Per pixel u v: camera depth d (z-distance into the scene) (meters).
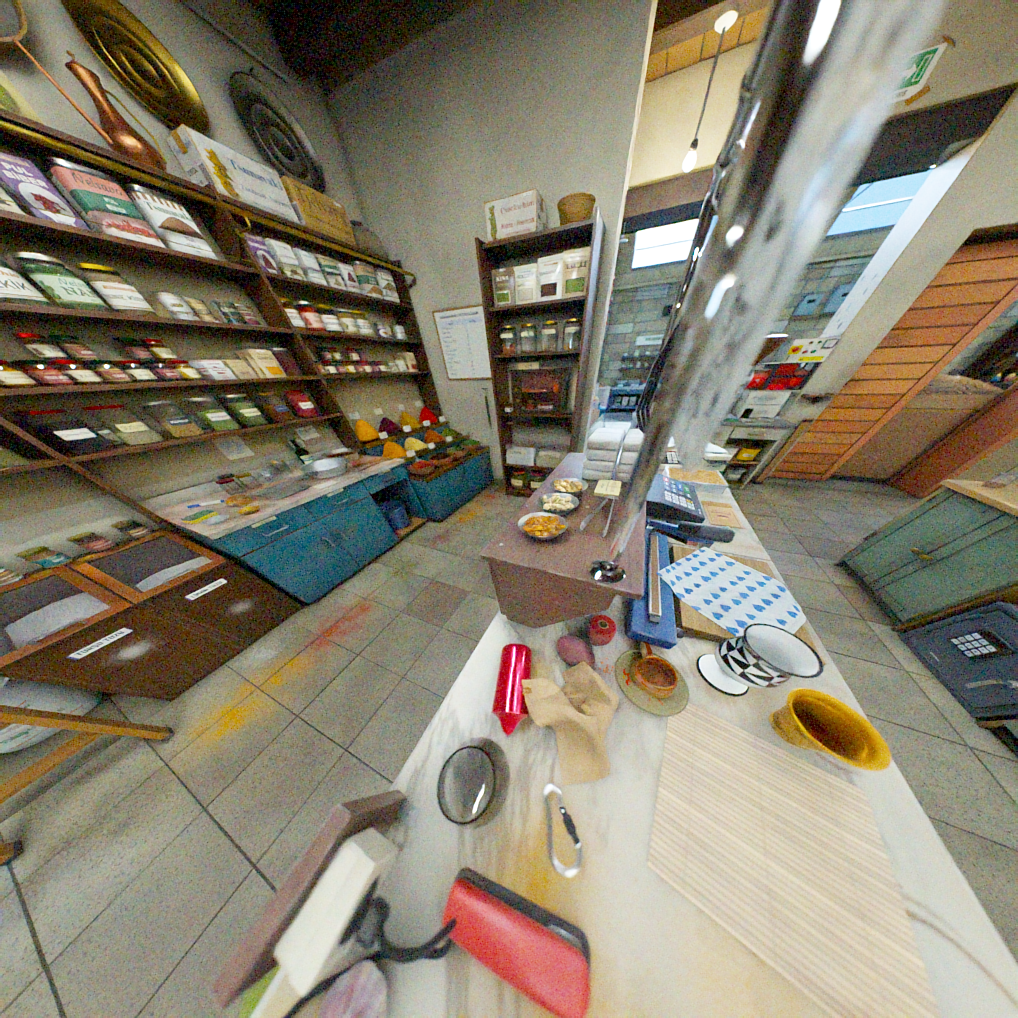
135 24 0.901
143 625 0.981
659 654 0.490
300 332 1.403
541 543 0.417
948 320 1.784
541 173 1.305
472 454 2.427
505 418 2.248
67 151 0.736
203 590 1.109
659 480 1.016
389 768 0.895
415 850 0.300
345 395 1.877
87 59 0.856
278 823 0.795
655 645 0.494
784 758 0.355
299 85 1.291
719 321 0.143
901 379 2.050
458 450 2.301
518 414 2.086
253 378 1.283
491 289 1.607
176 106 1.012
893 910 0.255
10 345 0.860
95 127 0.846
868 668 1.118
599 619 0.494
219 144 1.030
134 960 0.614
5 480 0.908
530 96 1.163
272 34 1.177
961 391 2.084
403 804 0.332
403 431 2.280
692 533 0.360
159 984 0.589
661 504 0.863
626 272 5.536
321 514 1.407
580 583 0.350
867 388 2.145
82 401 0.996
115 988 0.587
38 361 0.834
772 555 1.776
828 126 0.122
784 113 0.096
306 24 1.126
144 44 0.928
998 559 0.986
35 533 0.984
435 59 1.185
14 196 0.769
